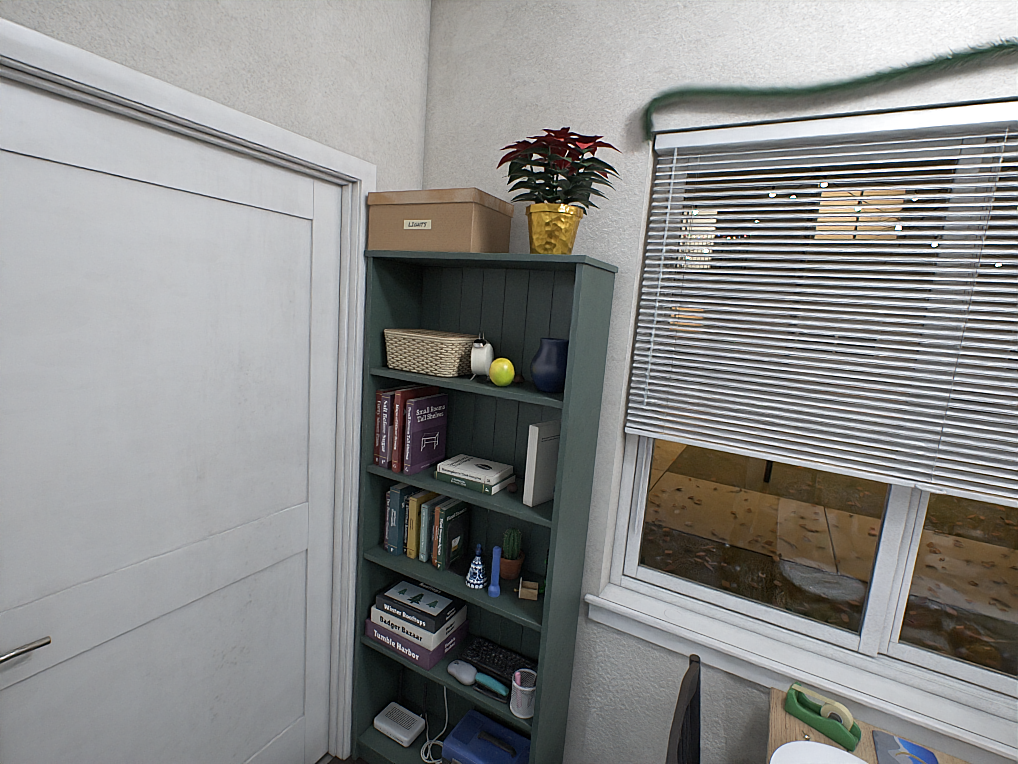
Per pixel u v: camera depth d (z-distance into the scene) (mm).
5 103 876
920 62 1047
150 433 1165
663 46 1330
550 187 1254
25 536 991
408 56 1614
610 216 1443
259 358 1381
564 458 1289
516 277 1583
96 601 1109
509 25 1538
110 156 1017
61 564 1050
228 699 1448
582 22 1428
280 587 1554
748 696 1386
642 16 1348
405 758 1745
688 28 1296
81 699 1118
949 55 1042
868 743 1157
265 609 1517
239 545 1399
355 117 1464
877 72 1097
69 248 987
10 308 925
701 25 1281
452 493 1486
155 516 1201
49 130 931
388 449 1629
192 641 1327
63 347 1001
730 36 1252
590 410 1416
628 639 1544
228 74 1137
